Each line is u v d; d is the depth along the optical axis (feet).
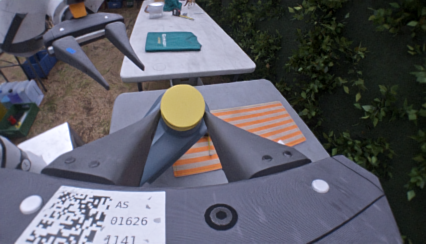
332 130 2.255
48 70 4.592
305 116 2.596
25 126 2.576
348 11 1.822
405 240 0.764
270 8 3.550
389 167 1.277
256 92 2.262
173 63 2.502
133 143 0.233
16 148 0.832
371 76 1.620
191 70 2.430
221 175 1.233
